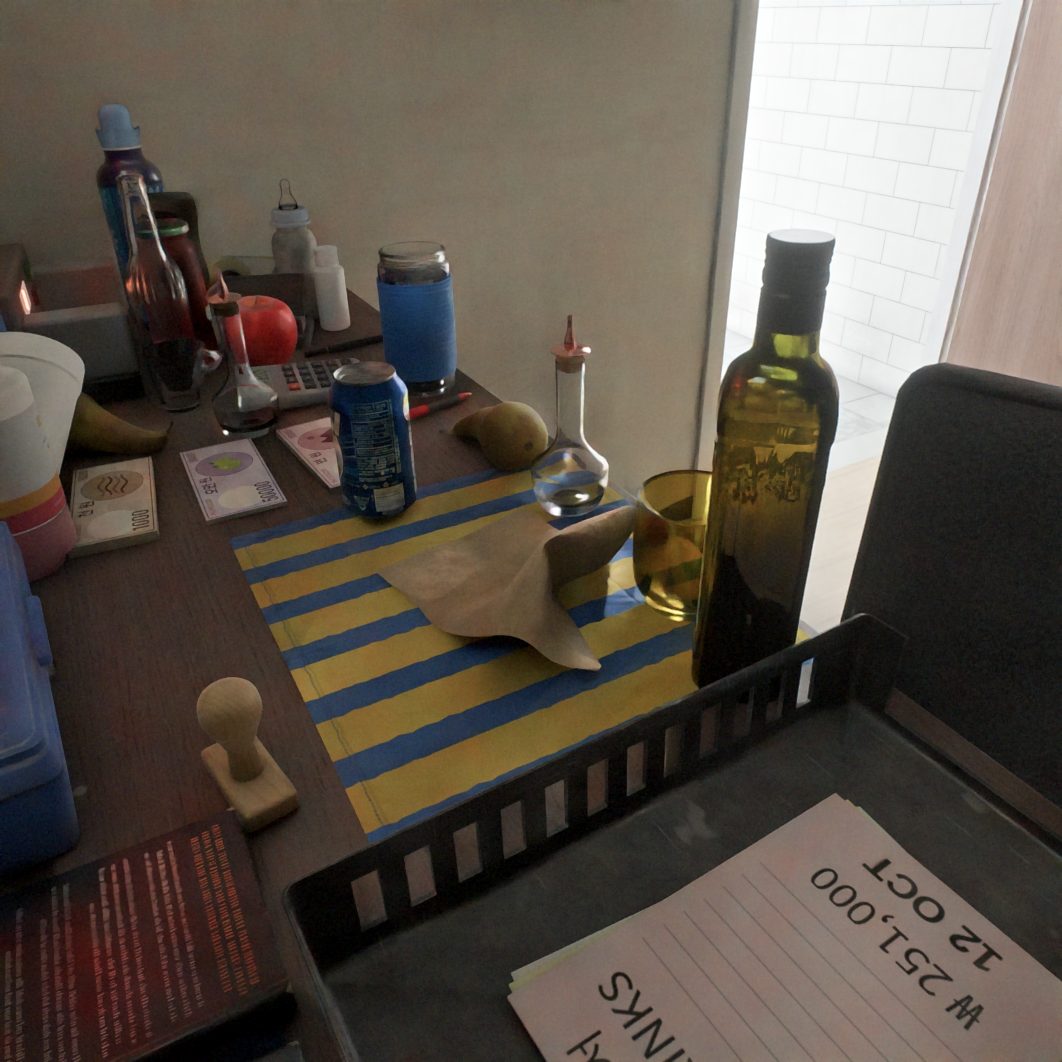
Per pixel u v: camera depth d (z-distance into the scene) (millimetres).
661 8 1484
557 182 1539
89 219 1210
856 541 2017
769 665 452
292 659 557
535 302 1630
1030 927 381
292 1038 350
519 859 408
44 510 618
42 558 626
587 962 366
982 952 365
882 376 2766
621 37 1473
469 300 1560
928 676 592
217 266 1199
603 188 1590
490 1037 345
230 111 1235
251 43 1209
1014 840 421
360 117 1326
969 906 384
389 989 363
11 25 1071
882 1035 337
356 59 1285
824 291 402
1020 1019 340
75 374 758
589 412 1817
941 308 2352
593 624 583
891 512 575
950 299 2320
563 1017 346
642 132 1577
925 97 2372
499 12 1355
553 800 454
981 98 2106
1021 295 2102
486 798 378
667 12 1493
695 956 367
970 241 2235
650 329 1796
